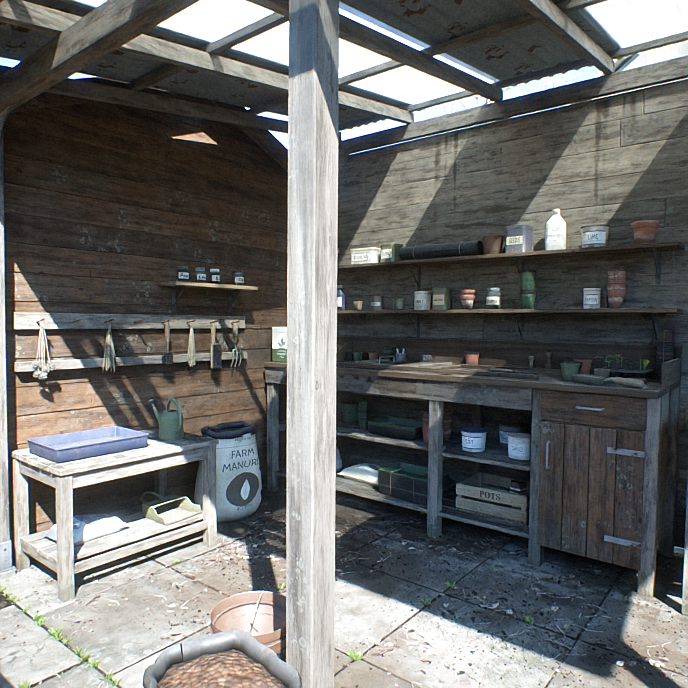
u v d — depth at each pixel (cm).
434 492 302.8
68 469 228.4
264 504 356.9
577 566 268.2
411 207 378.0
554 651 198.0
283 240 398.9
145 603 229.4
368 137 393.8
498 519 294.4
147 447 269.2
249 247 374.7
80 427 287.4
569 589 244.6
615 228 298.5
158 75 265.6
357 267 385.9
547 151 319.9
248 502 330.0
